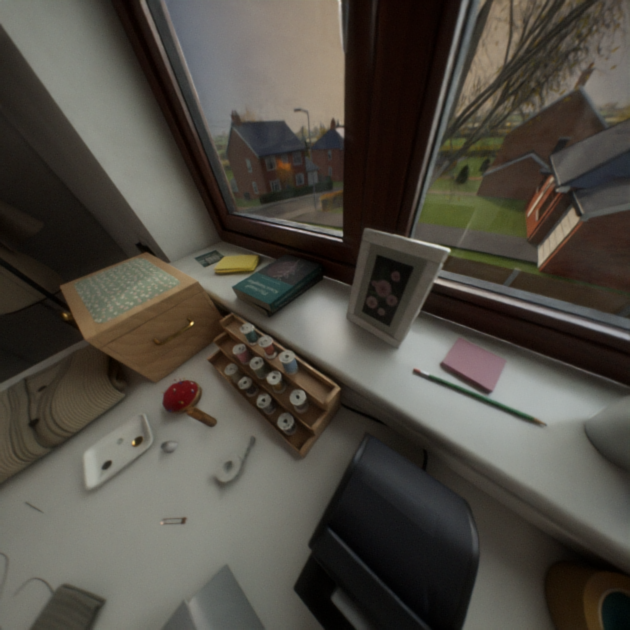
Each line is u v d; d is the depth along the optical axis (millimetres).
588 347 267
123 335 358
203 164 555
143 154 514
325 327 393
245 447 344
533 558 232
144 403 417
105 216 962
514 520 256
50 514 295
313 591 209
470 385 286
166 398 377
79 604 224
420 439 300
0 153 987
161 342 394
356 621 156
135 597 233
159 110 500
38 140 791
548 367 297
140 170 523
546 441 230
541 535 244
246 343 398
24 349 1355
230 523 276
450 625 140
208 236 736
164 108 487
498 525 254
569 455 219
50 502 305
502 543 243
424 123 233
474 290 331
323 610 199
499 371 288
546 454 221
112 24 390
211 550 258
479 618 206
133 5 363
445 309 369
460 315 358
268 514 280
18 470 325
